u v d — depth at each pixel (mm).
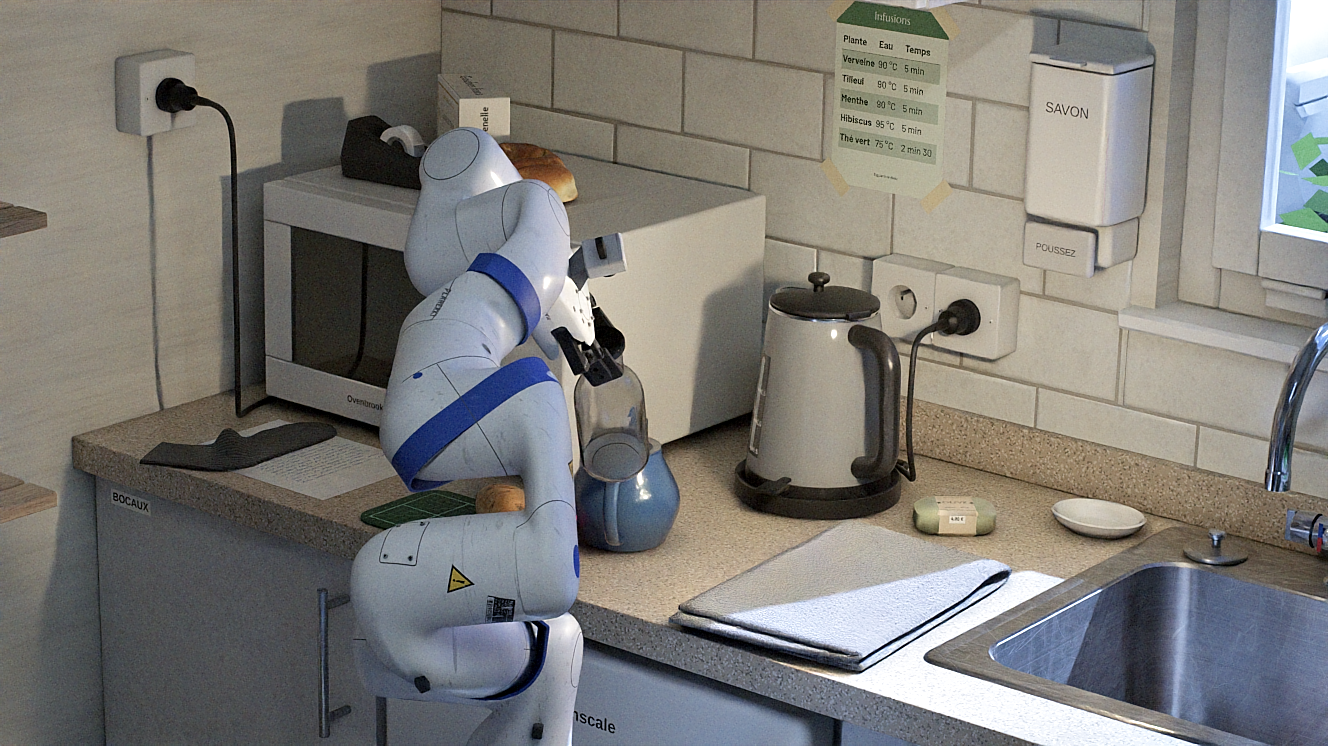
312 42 3518
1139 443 3175
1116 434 3191
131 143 3321
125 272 3353
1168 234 3122
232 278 3491
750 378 3426
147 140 3340
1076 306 3191
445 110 3508
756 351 3425
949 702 2661
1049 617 2870
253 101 3460
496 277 2380
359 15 3572
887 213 3321
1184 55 3074
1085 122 3021
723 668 2789
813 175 3374
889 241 3328
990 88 3199
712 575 2960
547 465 2241
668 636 2824
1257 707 2989
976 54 3201
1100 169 3023
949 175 3258
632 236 3197
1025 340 3240
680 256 3273
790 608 2819
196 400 3478
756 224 3375
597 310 2743
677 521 3112
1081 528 3080
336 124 3579
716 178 3464
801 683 2732
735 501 3178
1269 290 3071
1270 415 3065
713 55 3431
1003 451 3271
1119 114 3014
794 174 3391
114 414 3383
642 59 3497
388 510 3115
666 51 3472
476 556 2232
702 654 2802
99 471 3317
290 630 3213
